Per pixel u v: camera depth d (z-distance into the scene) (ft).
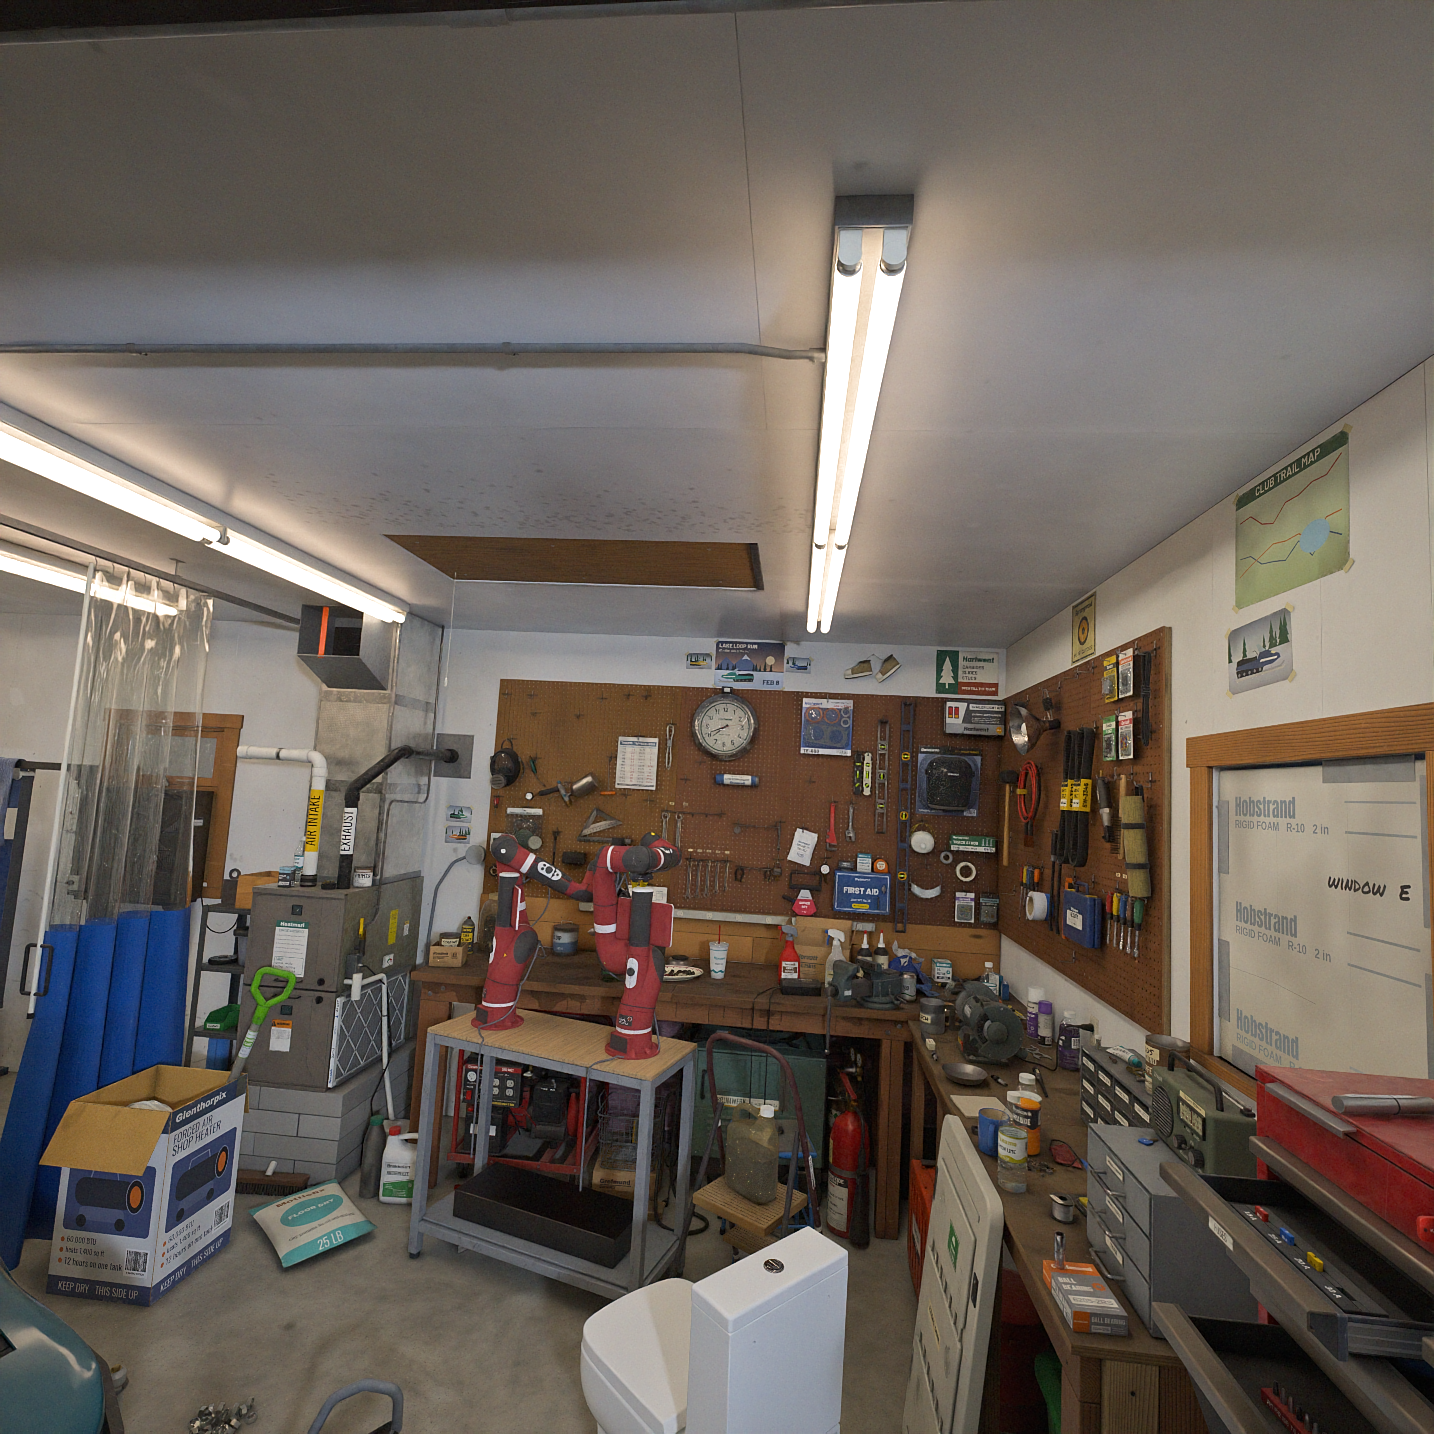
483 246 3.963
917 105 3.023
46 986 8.751
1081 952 9.081
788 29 2.751
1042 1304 5.021
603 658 13.996
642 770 13.580
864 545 8.312
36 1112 8.606
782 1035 12.030
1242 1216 3.055
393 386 5.452
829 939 12.008
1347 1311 2.491
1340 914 5.010
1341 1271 2.782
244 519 8.598
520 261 4.062
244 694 14.586
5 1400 4.270
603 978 11.519
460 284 4.280
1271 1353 3.179
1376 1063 4.648
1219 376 4.763
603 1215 9.178
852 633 12.792
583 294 4.308
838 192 3.480
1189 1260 4.433
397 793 12.826
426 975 11.270
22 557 10.224
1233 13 2.612
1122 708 8.253
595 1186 11.074
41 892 14.579
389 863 12.688
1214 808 6.521
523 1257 8.866
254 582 11.543
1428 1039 4.278
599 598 11.347
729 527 7.981
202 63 3.013
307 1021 11.229
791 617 11.881
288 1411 7.092
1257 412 5.158
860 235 3.490
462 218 3.773
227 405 5.882
